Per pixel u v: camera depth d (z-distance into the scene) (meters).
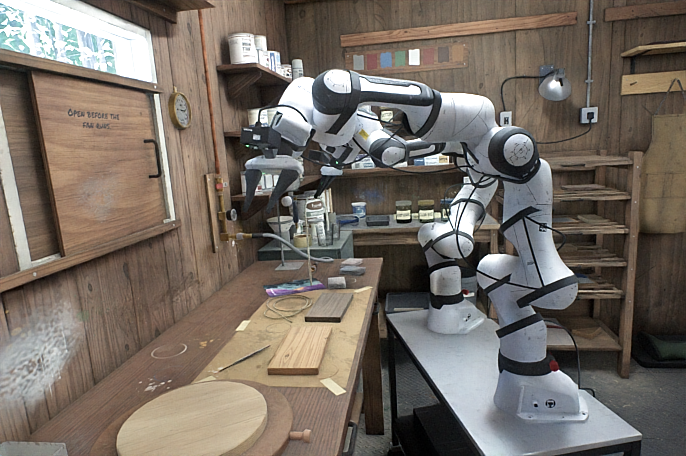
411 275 3.077
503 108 2.788
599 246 2.705
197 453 0.693
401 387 2.559
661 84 2.622
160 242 1.365
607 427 1.058
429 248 1.636
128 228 1.187
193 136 1.596
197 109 1.634
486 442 1.033
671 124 2.611
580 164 2.294
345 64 2.864
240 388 0.876
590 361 2.712
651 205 2.699
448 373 1.348
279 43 2.720
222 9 1.889
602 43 2.642
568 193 2.480
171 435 0.742
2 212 0.842
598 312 2.872
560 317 2.940
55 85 0.958
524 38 2.696
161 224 1.332
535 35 2.684
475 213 1.593
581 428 1.060
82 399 0.989
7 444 0.804
